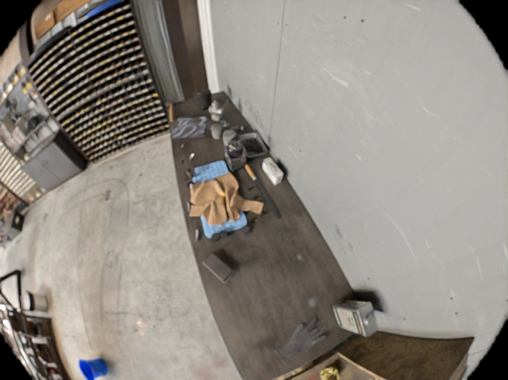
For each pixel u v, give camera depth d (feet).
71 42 2.340
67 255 4.436
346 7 0.638
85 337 2.871
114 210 5.706
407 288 1.006
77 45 2.560
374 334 1.381
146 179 6.543
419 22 0.288
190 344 3.511
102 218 5.485
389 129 0.911
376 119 0.982
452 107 0.414
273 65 1.899
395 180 1.002
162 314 3.917
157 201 5.977
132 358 2.944
